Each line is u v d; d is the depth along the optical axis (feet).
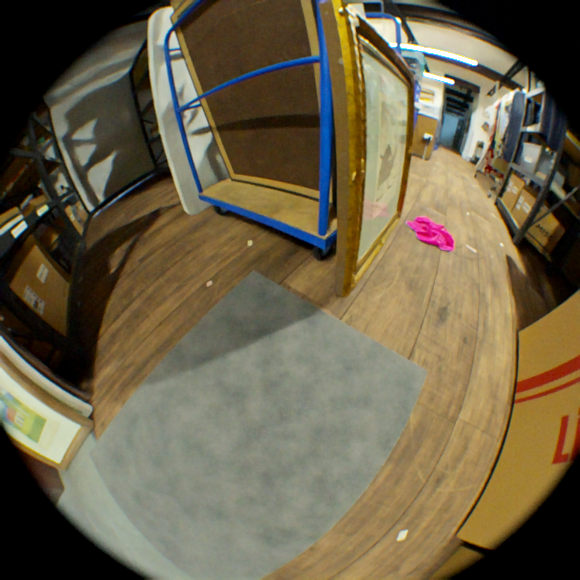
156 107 1.231
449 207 3.251
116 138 4.277
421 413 1.138
